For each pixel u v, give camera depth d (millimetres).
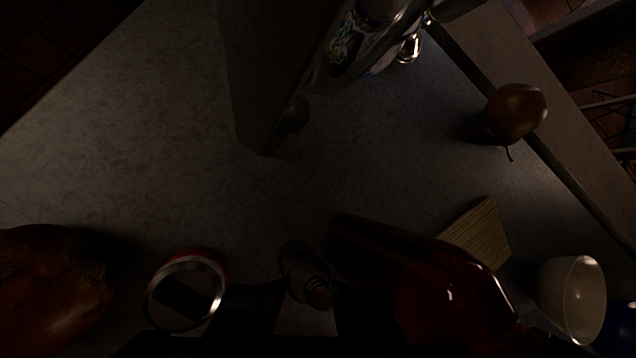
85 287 156
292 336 75
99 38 960
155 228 204
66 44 920
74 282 152
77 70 189
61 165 182
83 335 182
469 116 369
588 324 377
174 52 216
